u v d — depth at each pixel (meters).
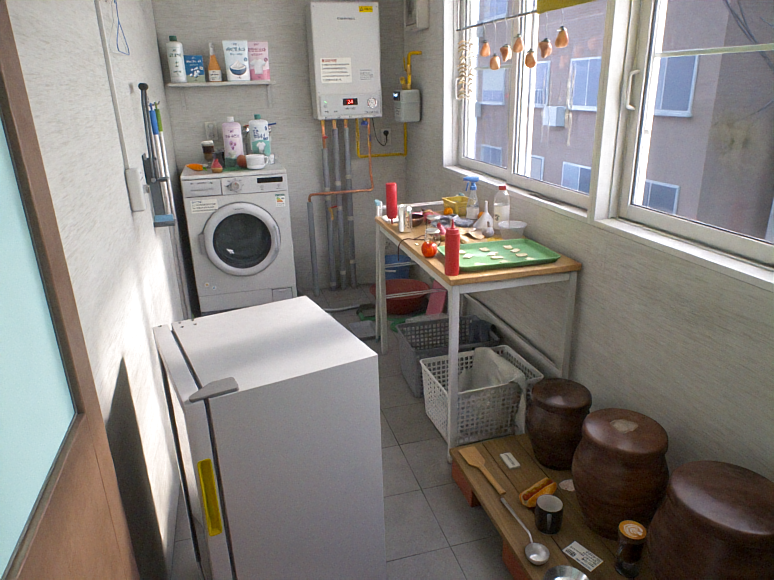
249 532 1.341
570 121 2.277
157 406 1.968
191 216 3.332
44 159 1.081
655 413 1.889
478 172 3.236
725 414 1.606
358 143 4.010
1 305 0.734
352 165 4.120
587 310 2.196
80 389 0.969
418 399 2.805
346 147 3.988
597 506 1.697
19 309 0.791
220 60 3.671
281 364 1.335
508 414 2.458
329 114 3.723
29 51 1.071
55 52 1.244
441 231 2.510
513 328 2.828
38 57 1.121
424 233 2.668
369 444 1.439
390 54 3.940
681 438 1.785
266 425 1.278
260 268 3.495
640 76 1.909
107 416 1.305
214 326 1.559
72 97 1.341
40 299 0.877
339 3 3.531
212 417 1.209
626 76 1.937
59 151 1.184
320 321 1.570
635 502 1.638
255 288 3.576
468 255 2.281
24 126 0.852
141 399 1.711
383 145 4.097
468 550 1.896
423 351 2.706
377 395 1.406
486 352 2.681
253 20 3.647
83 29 1.542
